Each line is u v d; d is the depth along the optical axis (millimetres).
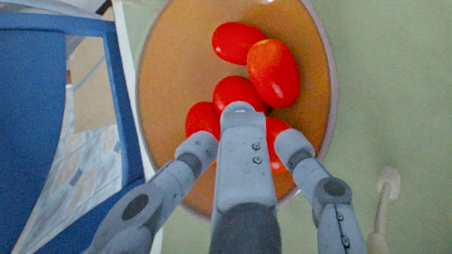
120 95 489
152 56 337
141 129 302
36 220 1555
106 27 556
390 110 252
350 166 254
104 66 1224
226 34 282
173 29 343
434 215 217
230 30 284
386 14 277
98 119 1208
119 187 1380
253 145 106
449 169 218
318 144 211
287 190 211
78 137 1655
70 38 1534
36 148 384
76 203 1478
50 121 402
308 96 248
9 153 374
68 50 1686
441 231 215
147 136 299
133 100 423
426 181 223
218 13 335
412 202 224
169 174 138
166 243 325
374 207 235
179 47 344
